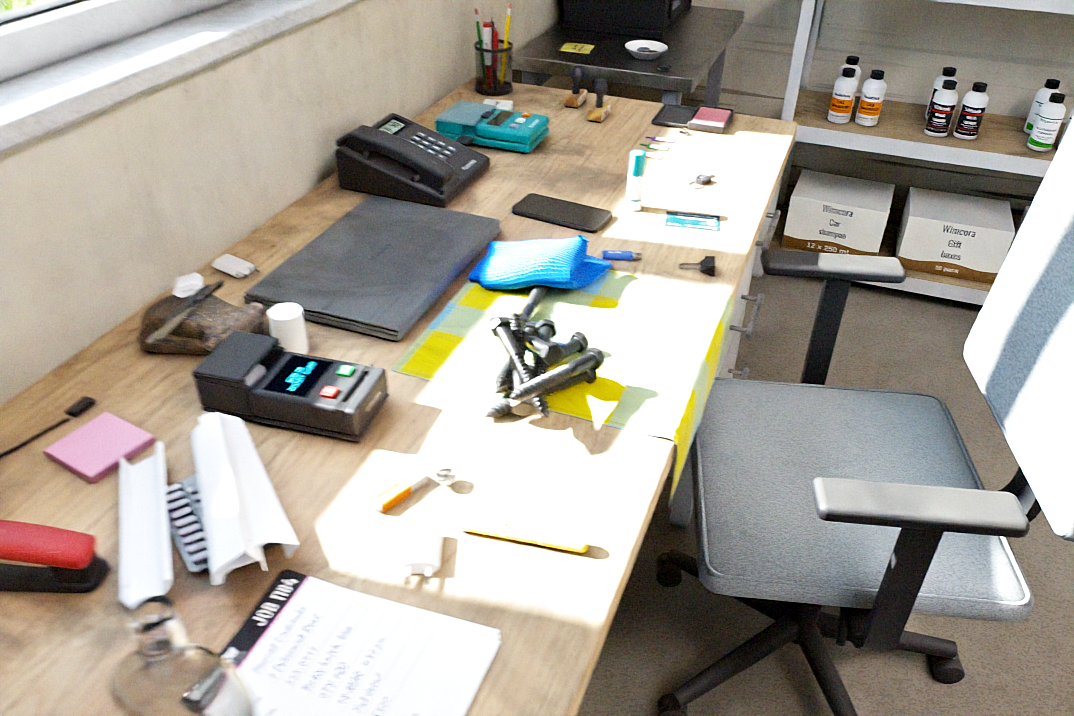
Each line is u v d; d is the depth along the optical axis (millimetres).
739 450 1362
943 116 2355
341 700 684
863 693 1535
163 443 933
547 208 1398
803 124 2455
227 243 1323
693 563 1657
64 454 901
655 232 1355
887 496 984
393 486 867
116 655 717
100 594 767
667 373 1049
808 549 1188
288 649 721
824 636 1525
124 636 732
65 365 1045
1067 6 2073
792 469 1327
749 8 2668
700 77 2133
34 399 991
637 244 1321
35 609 753
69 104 968
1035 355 1196
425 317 1145
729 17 2517
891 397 1479
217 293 1186
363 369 971
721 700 1519
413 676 702
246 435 906
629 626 1644
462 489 882
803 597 1160
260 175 1361
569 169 1550
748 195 1472
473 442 942
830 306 1479
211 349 1024
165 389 1010
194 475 893
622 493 881
